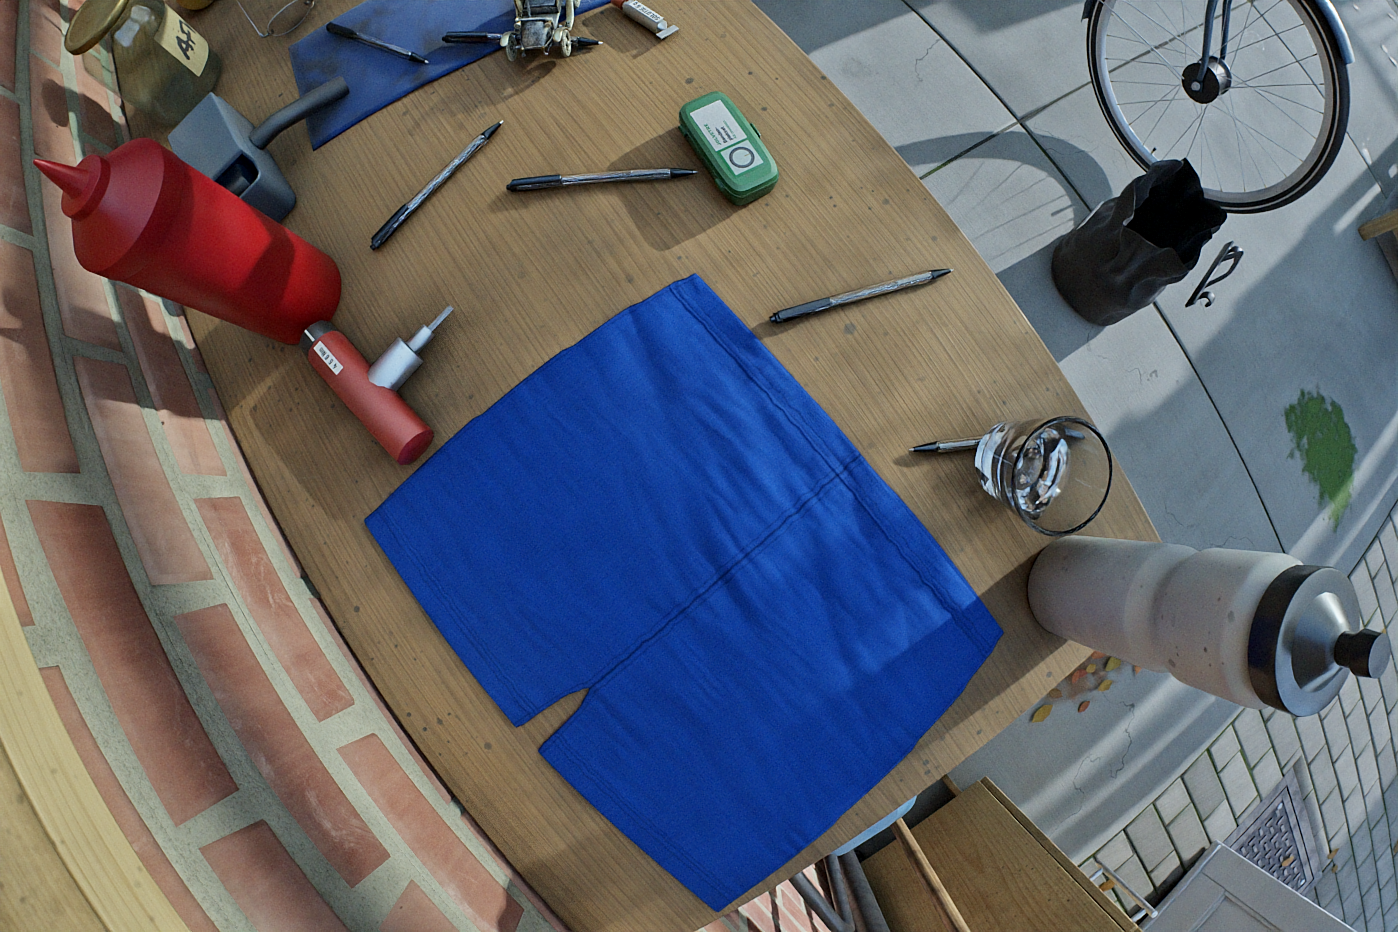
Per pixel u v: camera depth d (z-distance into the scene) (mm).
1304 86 1349
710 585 386
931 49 1335
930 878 797
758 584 386
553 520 387
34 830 112
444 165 399
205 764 221
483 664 384
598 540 387
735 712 383
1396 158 1345
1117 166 1325
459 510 387
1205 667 213
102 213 195
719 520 388
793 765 382
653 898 380
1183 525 1290
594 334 392
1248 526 1290
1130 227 1248
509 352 394
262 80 403
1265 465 1296
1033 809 1264
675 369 391
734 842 379
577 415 390
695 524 387
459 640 384
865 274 396
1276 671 174
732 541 387
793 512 388
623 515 388
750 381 391
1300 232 1324
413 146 400
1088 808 1264
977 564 389
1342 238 1326
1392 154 1346
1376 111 1353
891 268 396
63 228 281
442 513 387
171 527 287
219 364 393
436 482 388
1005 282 1310
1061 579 343
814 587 386
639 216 397
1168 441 1298
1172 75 1340
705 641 385
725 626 385
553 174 398
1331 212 1329
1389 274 1324
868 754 382
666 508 388
